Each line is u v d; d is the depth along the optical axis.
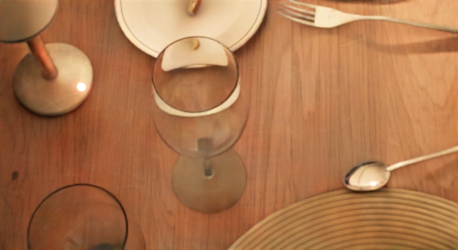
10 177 0.702
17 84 0.731
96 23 0.774
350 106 0.723
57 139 0.718
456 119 0.713
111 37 0.766
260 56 0.750
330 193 0.682
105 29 0.770
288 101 0.727
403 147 0.702
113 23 0.773
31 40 0.657
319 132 0.712
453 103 0.720
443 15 0.764
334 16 0.763
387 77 0.735
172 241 0.670
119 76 0.745
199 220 0.678
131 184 0.695
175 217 0.680
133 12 0.766
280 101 0.727
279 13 0.752
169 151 0.708
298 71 0.741
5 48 0.764
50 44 0.751
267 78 0.739
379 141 0.706
